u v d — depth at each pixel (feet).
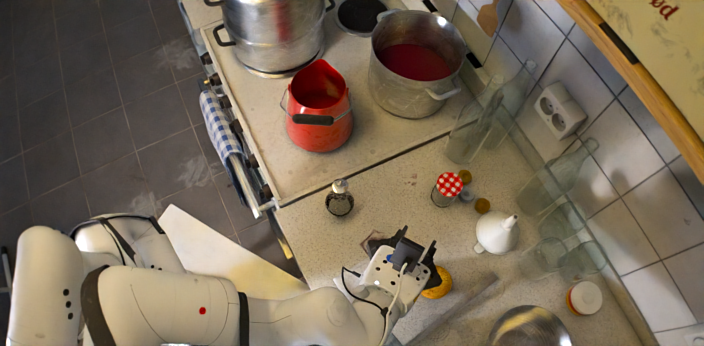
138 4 7.773
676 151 2.102
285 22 3.094
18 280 1.384
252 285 3.357
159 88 7.004
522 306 2.726
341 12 3.917
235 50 3.544
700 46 1.118
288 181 3.264
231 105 3.726
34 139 6.508
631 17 1.311
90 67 7.131
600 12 1.424
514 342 2.872
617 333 2.927
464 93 3.675
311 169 3.313
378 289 2.245
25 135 6.528
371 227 3.159
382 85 3.277
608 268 2.991
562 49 2.600
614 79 2.316
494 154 3.456
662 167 2.246
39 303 1.377
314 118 2.749
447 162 3.402
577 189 3.038
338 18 3.900
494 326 2.808
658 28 1.232
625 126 2.385
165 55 7.287
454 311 2.907
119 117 6.748
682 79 1.229
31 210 6.026
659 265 2.521
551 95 2.707
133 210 6.141
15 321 1.355
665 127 1.341
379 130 3.480
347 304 1.919
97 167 6.376
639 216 2.550
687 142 1.276
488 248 3.111
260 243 6.071
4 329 5.277
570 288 3.023
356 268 3.018
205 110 4.012
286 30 3.173
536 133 3.225
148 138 6.622
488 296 3.003
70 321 1.470
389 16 3.280
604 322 2.957
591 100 2.560
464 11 3.376
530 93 3.105
